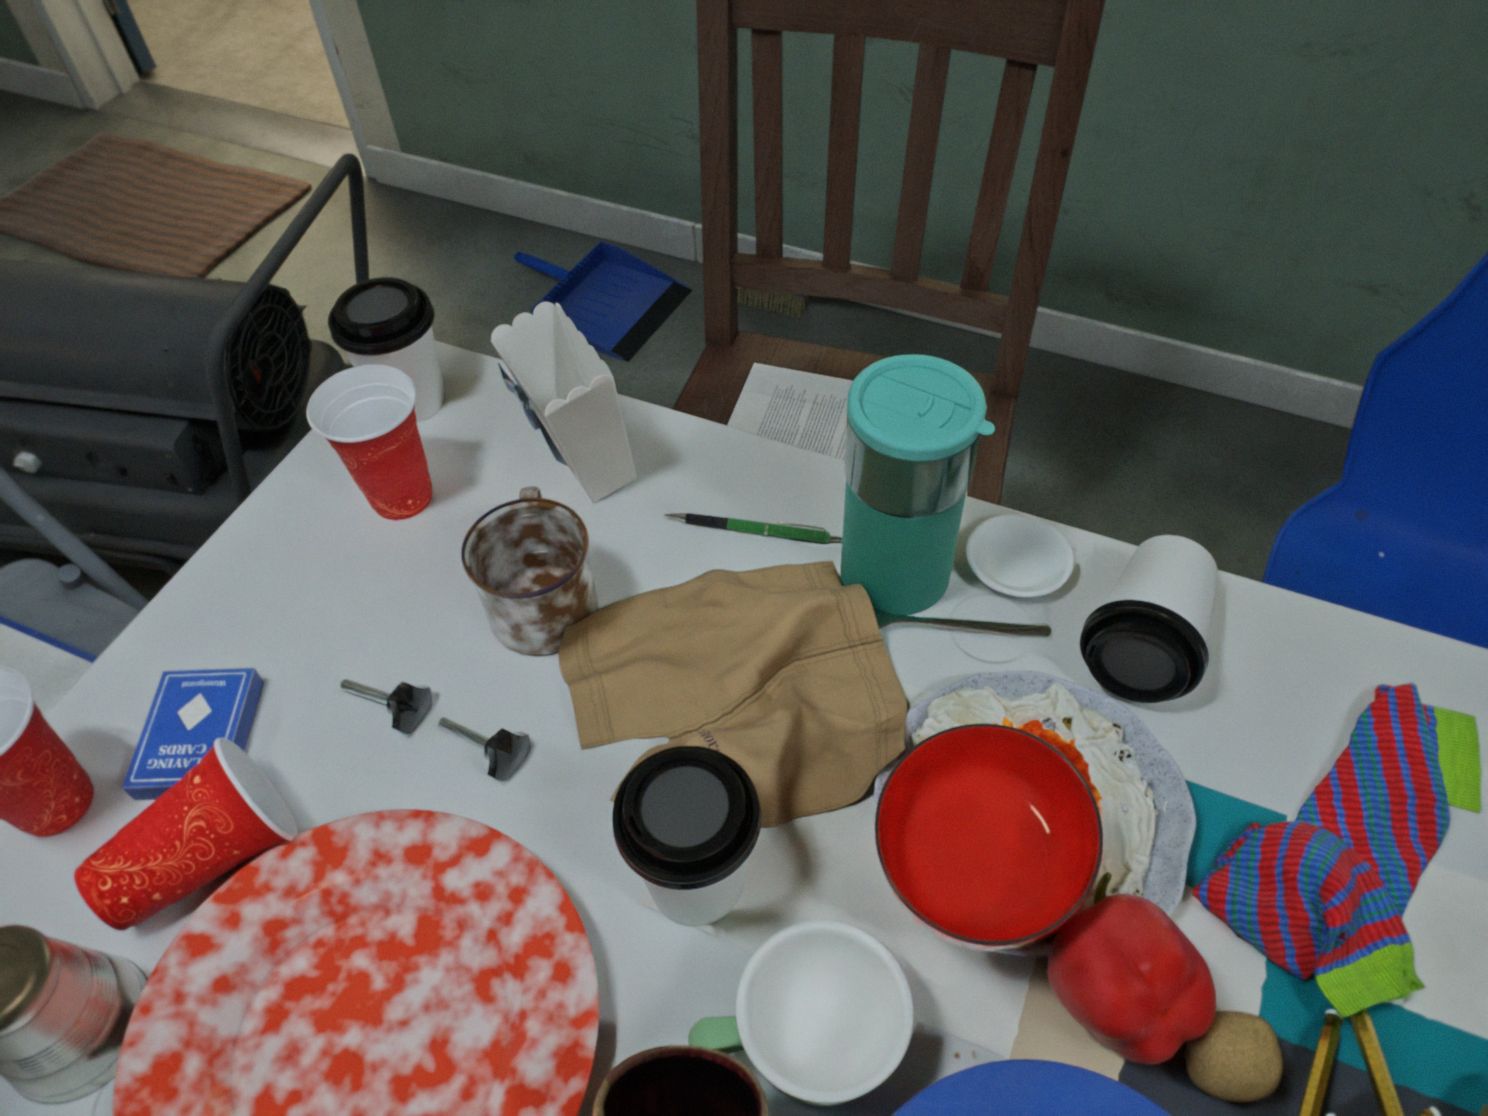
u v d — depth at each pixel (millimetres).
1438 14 1435
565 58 2037
